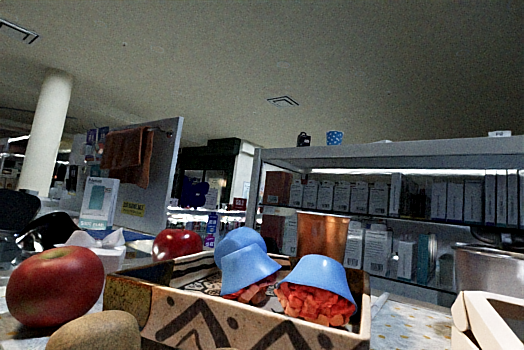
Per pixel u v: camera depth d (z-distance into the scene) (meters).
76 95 6.693
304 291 0.234
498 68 3.742
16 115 8.415
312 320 0.239
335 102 5.465
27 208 0.632
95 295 0.240
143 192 0.916
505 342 0.180
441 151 0.849
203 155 10.189
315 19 3.163
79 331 0.149
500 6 2.704
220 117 7.230
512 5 2.674
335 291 0.225
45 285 0.212
